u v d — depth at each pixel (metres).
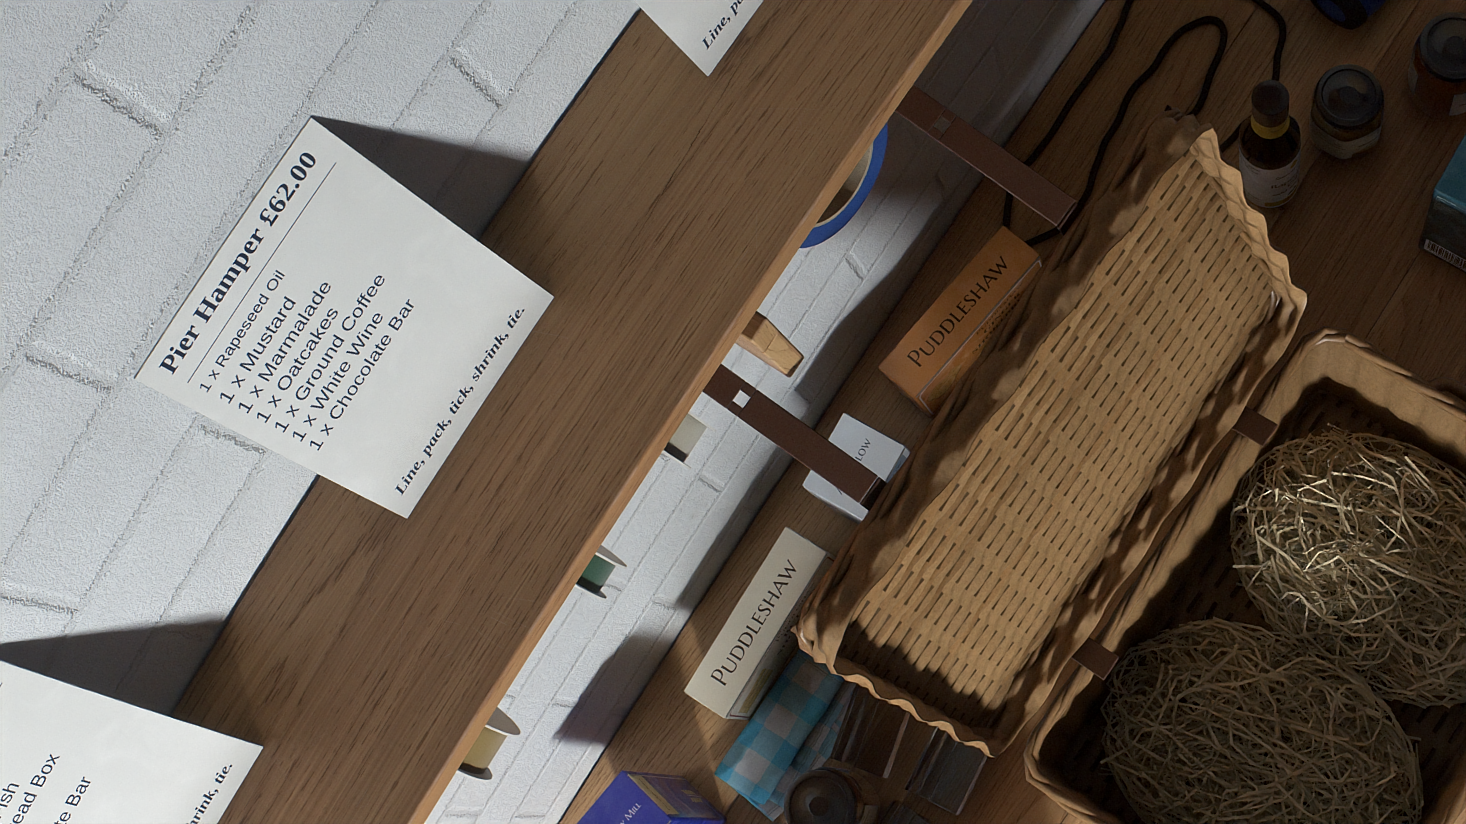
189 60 0.728
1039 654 1.490
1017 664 1.474
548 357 1.009
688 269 1.019
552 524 0.990
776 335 1.167
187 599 0.933
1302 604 1.657
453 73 0.917
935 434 1.226
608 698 1.628
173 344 0.811
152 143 0.733
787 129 1.035
